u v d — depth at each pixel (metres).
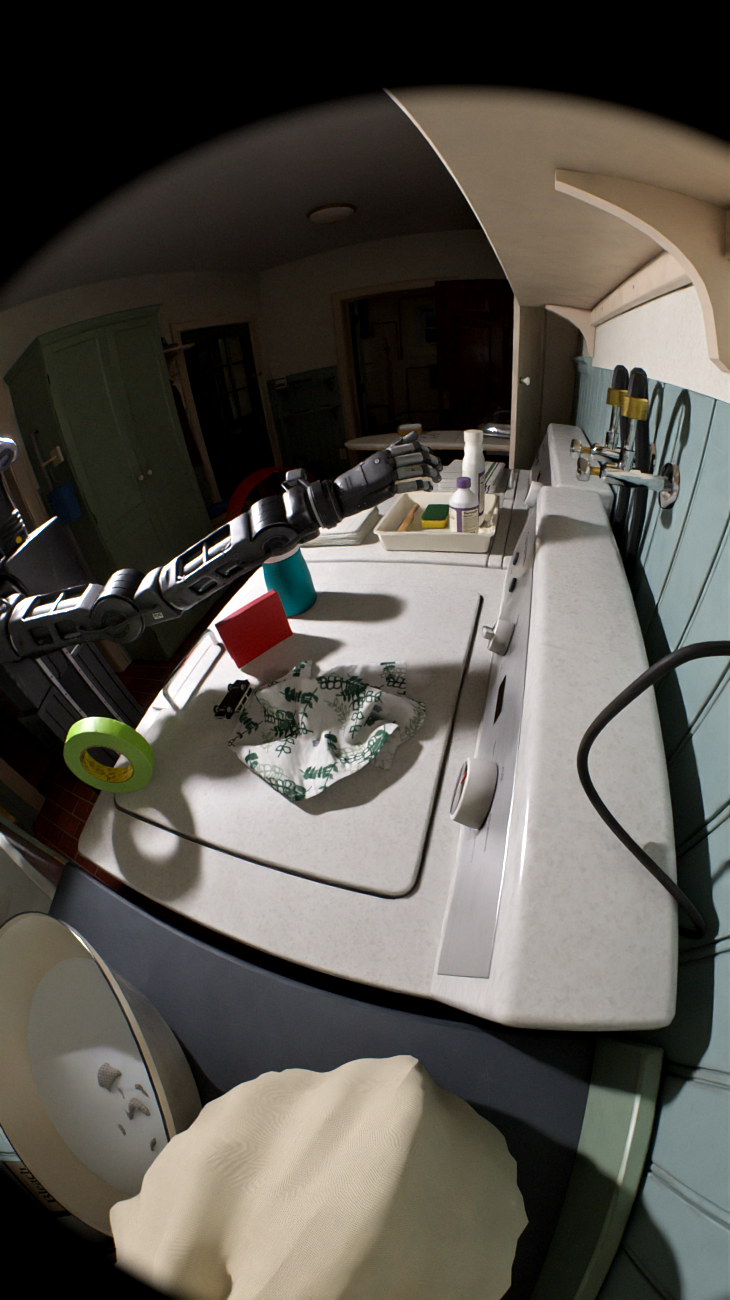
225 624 0.487
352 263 1.566
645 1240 0.070
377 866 0.374
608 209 0.085
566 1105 0.232
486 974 0.191
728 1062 0.124
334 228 1.033
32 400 0.546
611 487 0.605
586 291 0.421
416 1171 0.083
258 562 0.422
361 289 1.785
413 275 1.693
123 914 0.320
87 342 0.572
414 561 0.737
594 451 0.385
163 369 1.116
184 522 1.799
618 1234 0.087
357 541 0.779
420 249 1.477
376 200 0.741
